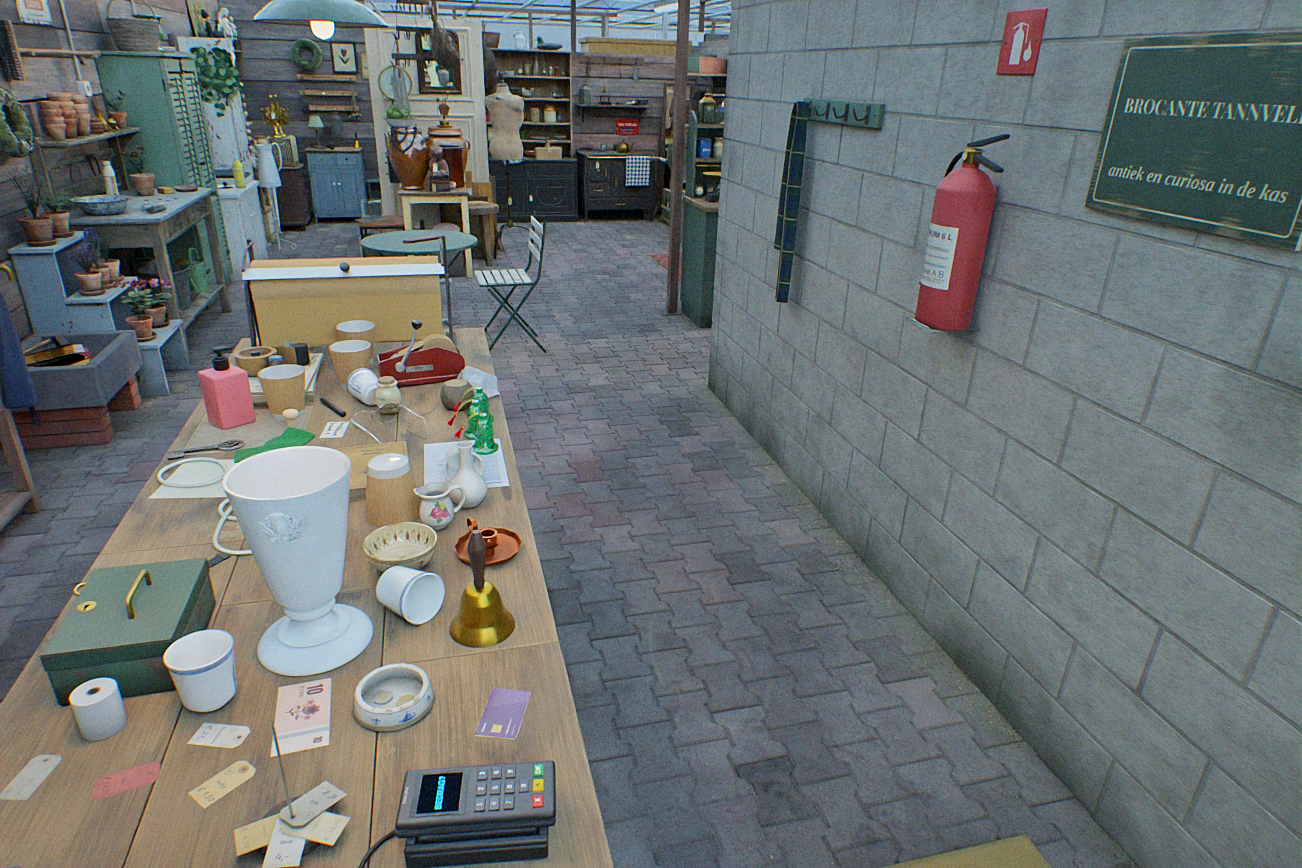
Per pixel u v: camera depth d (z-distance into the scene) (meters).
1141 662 1.859
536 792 0.878
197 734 1.013
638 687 2.430
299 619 1.129
